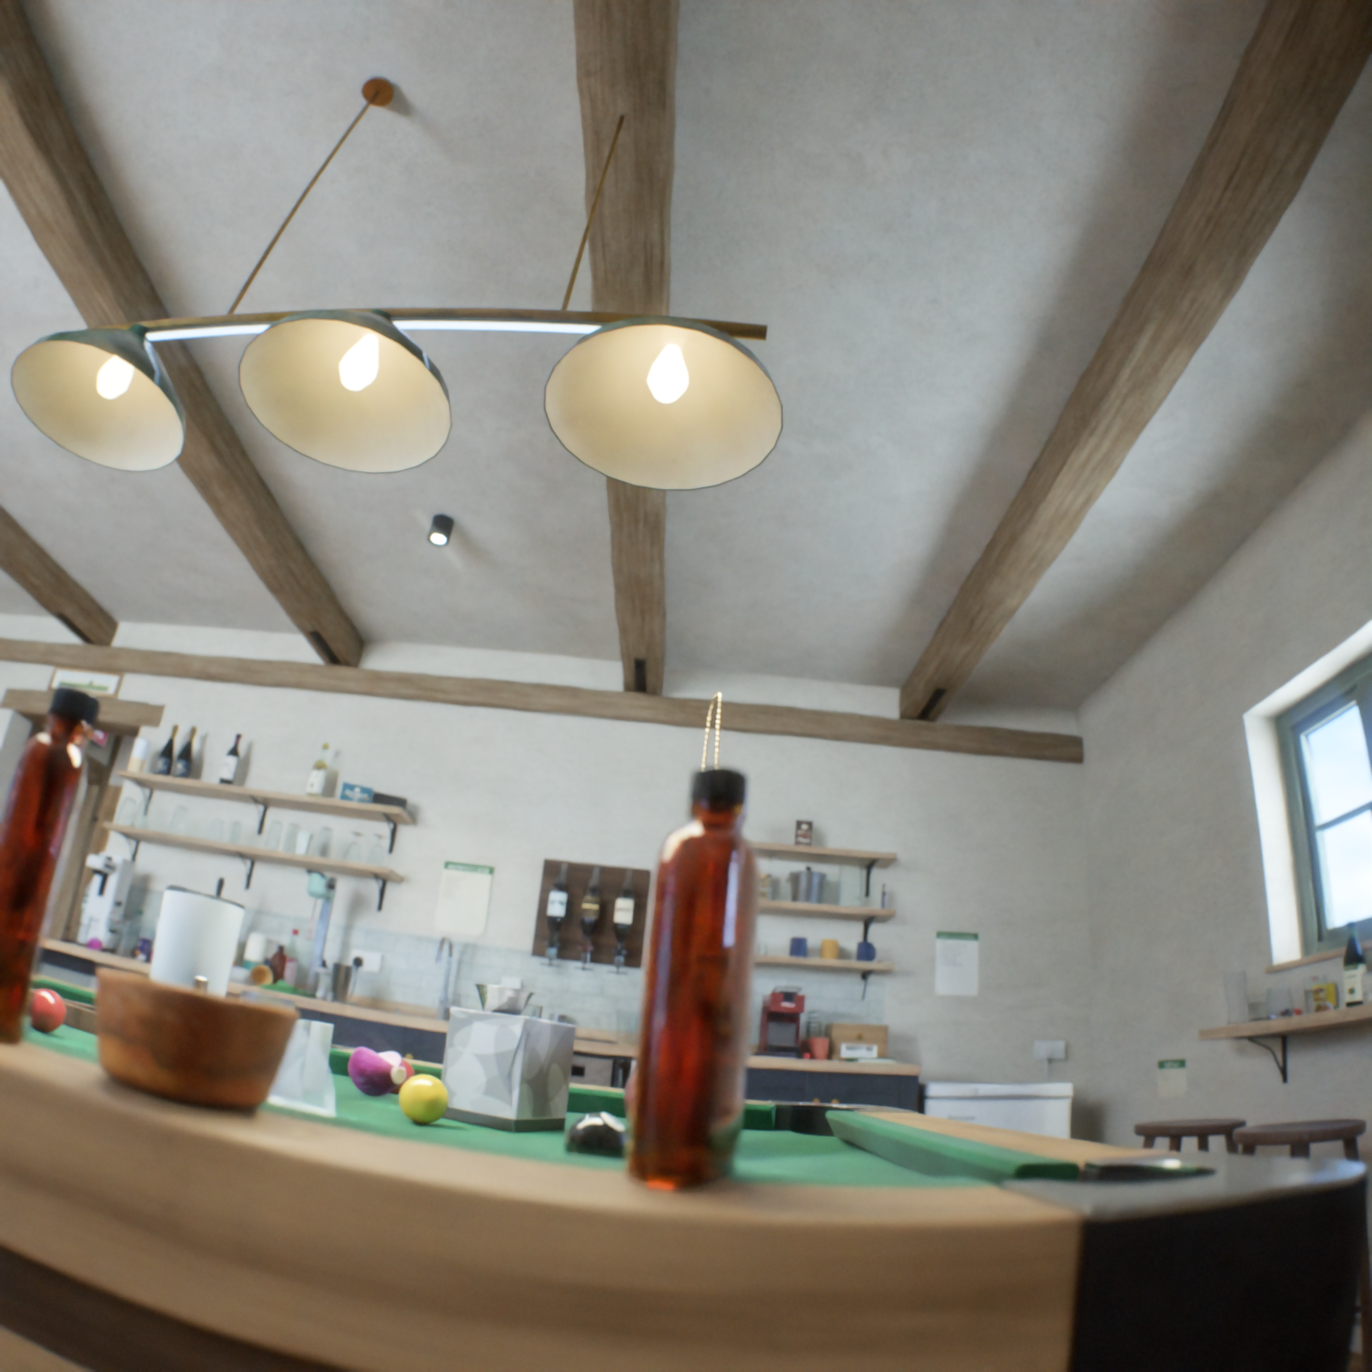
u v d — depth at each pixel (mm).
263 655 4208
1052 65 1364
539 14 1388
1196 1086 2668
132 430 1281
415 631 4123
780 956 3505
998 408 2376
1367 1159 1716
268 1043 364
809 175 1736
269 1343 259
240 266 2033
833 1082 2945
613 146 1419
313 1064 879
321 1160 292
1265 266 1695
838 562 3257
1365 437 2044
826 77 1491
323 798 3693
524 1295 275
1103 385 2039
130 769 3739
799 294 2082
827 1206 318
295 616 3684
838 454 2673
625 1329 271
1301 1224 282
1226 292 1637
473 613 3904
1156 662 3401
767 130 1634
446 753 4032
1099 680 3918
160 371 1119
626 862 3856
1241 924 2585
